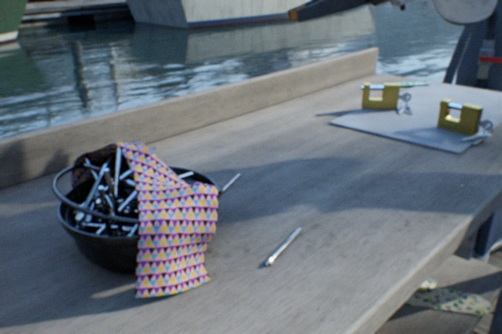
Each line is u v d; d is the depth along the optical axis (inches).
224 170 33.09
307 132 40.29
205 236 21.08
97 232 21.46
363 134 39.60
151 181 21.67
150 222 19.66
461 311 49.28
